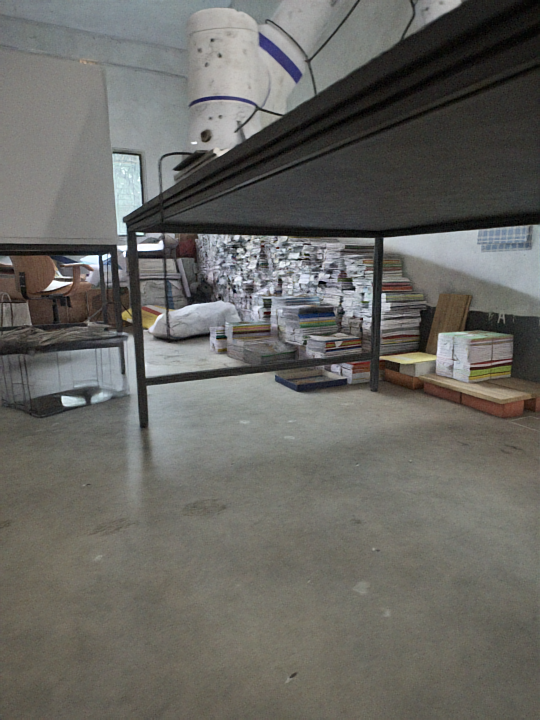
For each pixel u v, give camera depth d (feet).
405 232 7.242
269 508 4.341
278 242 13.097
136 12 18.155
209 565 3.517
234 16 3.113
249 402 7.751
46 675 2.577
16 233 8.577
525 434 6.183
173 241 20.752
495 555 3.610
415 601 3.122
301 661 2.655
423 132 2.055
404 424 6.613
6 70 8.087
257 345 10.942
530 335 7.764
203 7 17.844
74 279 13.748
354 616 2.993
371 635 2.838
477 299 8.671
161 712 2.357
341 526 4.030
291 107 14.303
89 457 5.547
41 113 8.405
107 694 2.459
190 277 20.686
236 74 3.184
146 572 3.442
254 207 4.584
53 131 8.529
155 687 2.498
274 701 2.412
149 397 8.100
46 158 8.560
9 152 8.314
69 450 5.766
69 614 3.030
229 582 3.326
